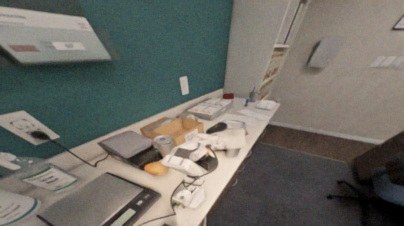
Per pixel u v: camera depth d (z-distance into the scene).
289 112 2.296
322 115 2.121
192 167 0.238
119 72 0.501
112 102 0.531
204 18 0.707
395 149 1.234
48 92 0.379
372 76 1.572
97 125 0.526
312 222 1.155
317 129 2.322
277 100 2.218
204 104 0.951
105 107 0.519
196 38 0.727
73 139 0.482
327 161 1.784
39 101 0.373
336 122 2.117
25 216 0.355
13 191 0.403
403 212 1.238
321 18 1.398
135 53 0.515
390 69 1.476
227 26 0.896
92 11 0.375
